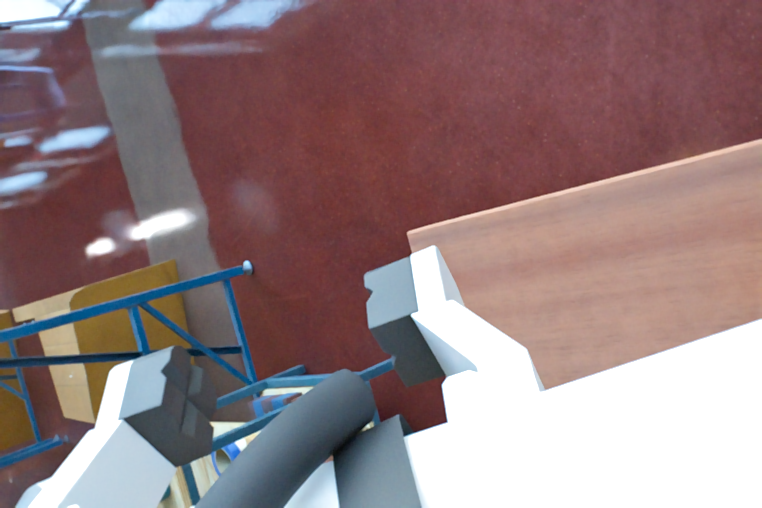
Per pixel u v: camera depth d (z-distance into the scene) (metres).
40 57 3.238
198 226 2.634
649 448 0.086
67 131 3.209
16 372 4.038
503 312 0.394
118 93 2.828
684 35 1.344
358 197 2.029
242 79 2.276
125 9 2.663
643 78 1.412
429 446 0.099
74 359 2.059
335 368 2.262
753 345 0.090
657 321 0.334
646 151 1.439
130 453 0.143
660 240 0.325
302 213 2.213
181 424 0.148
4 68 3.541
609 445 0.088
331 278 2.183
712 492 0.080
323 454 0.099
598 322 0.355
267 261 2.389
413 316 0.129
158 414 0.142
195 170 2.569
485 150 1.702
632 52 1.416
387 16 1.820
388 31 1.828
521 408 0.098
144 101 2.708
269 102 2.209
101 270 3.271
